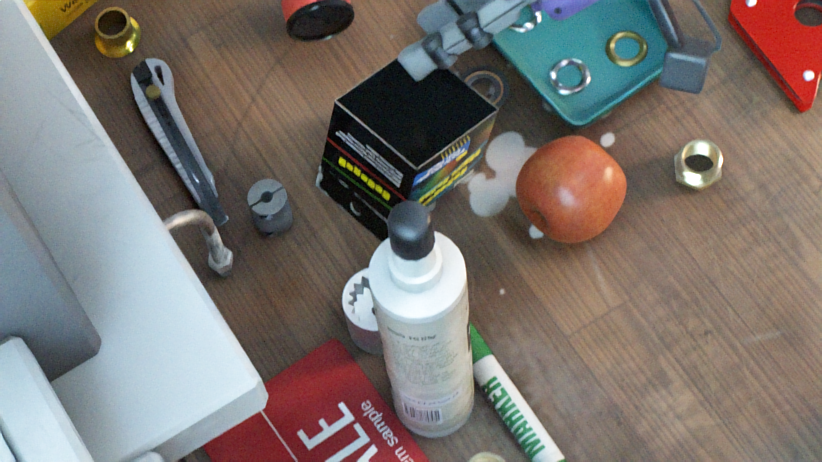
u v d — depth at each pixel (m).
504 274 1.107
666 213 1.100
